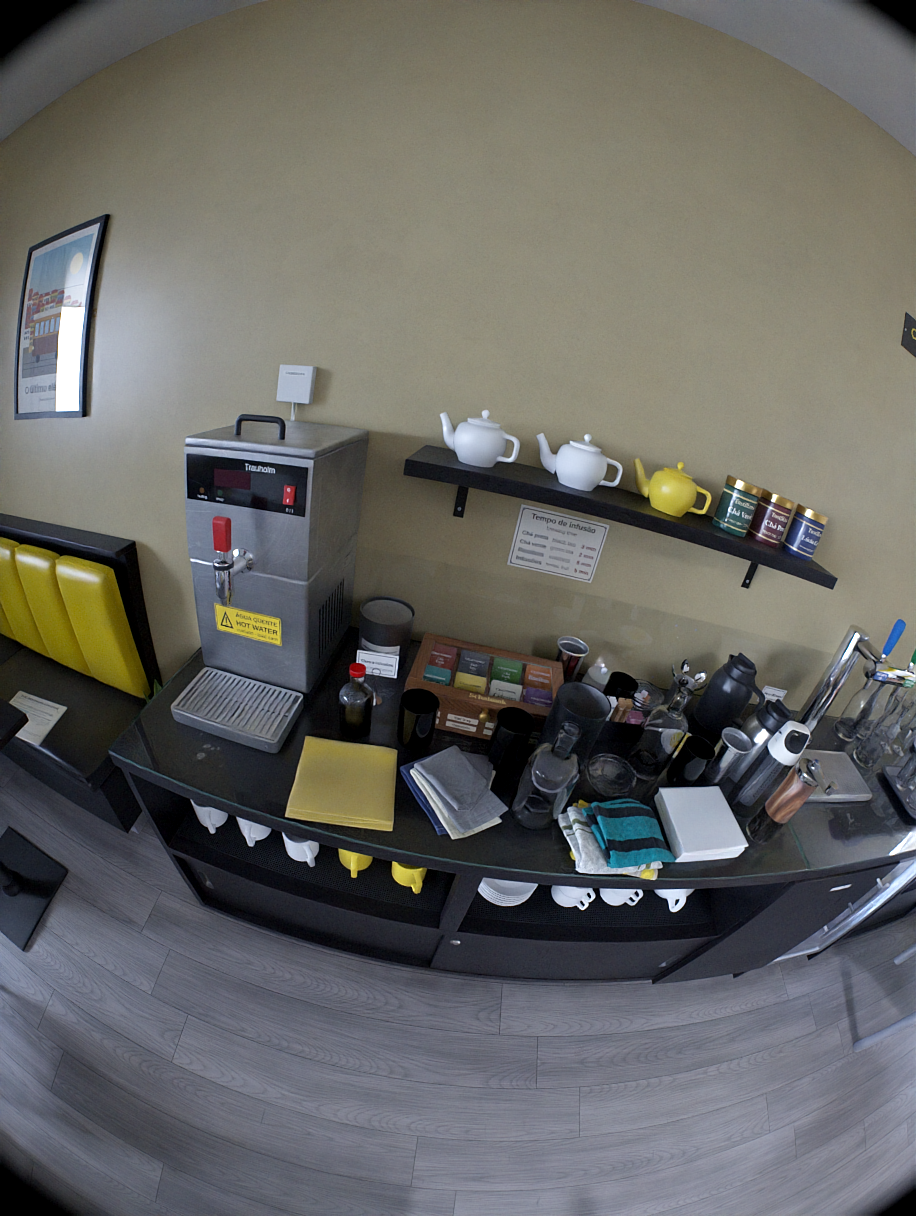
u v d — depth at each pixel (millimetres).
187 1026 715
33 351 772
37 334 745
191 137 514
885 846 701
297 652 807
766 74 315
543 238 694
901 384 694
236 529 695
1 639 1219
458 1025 959
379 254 729
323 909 885
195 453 632
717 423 844
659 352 789
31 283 649
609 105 494
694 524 791
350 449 794
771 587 1015
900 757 1041
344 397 888
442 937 880
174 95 407
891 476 818
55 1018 487
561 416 879
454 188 646
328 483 724
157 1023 677
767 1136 455
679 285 709
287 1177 378
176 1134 370
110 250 662
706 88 407
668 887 663
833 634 1062
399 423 911
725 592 1036
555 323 785
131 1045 567
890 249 511
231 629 796
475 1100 733
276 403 898
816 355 722
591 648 1144
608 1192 408
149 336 804
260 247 712
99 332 783
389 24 364
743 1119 559
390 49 421
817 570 769
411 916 835
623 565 1028
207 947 974
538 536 1008
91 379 850
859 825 771
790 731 699
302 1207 290
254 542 705
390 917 822
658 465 907
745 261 650
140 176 552
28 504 1046
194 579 749
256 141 556
